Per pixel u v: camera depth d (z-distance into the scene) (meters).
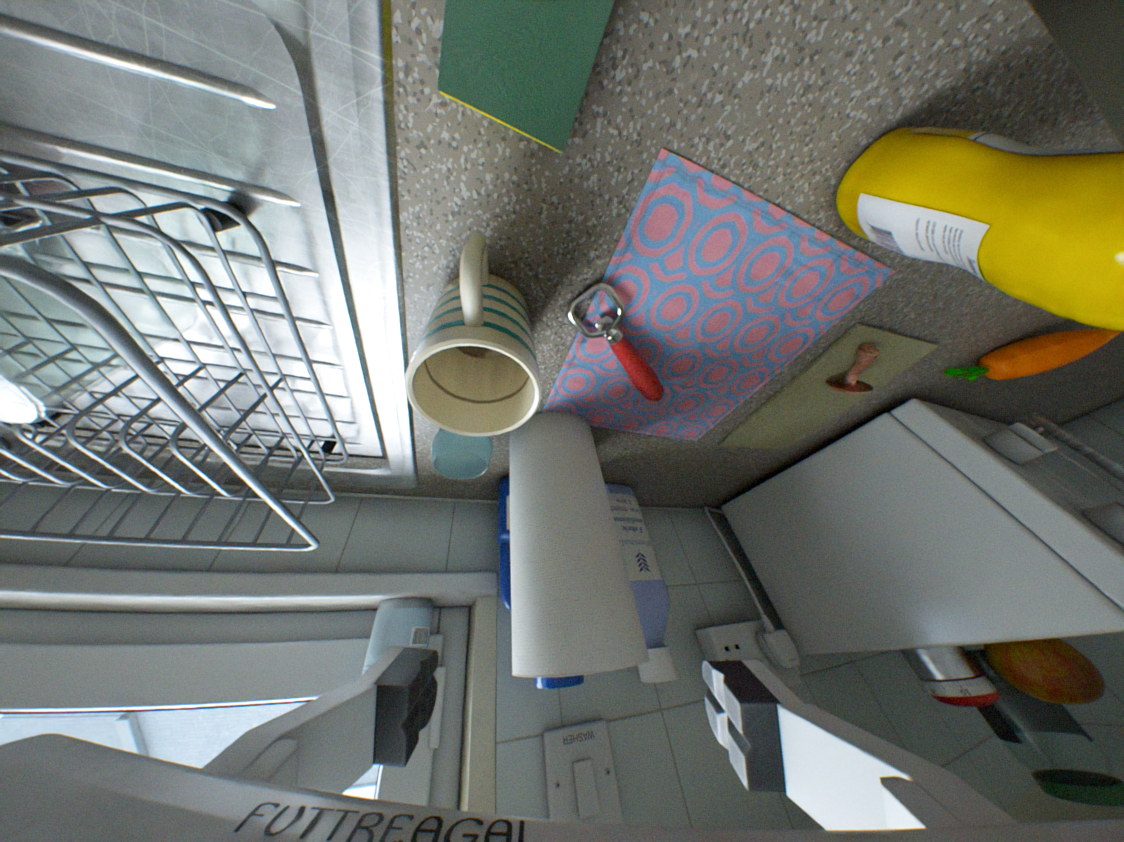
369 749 0.060
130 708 0.275
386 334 0.227
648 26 0.122
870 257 0.215
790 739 0.054
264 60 0.120
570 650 0.178
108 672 0.284
